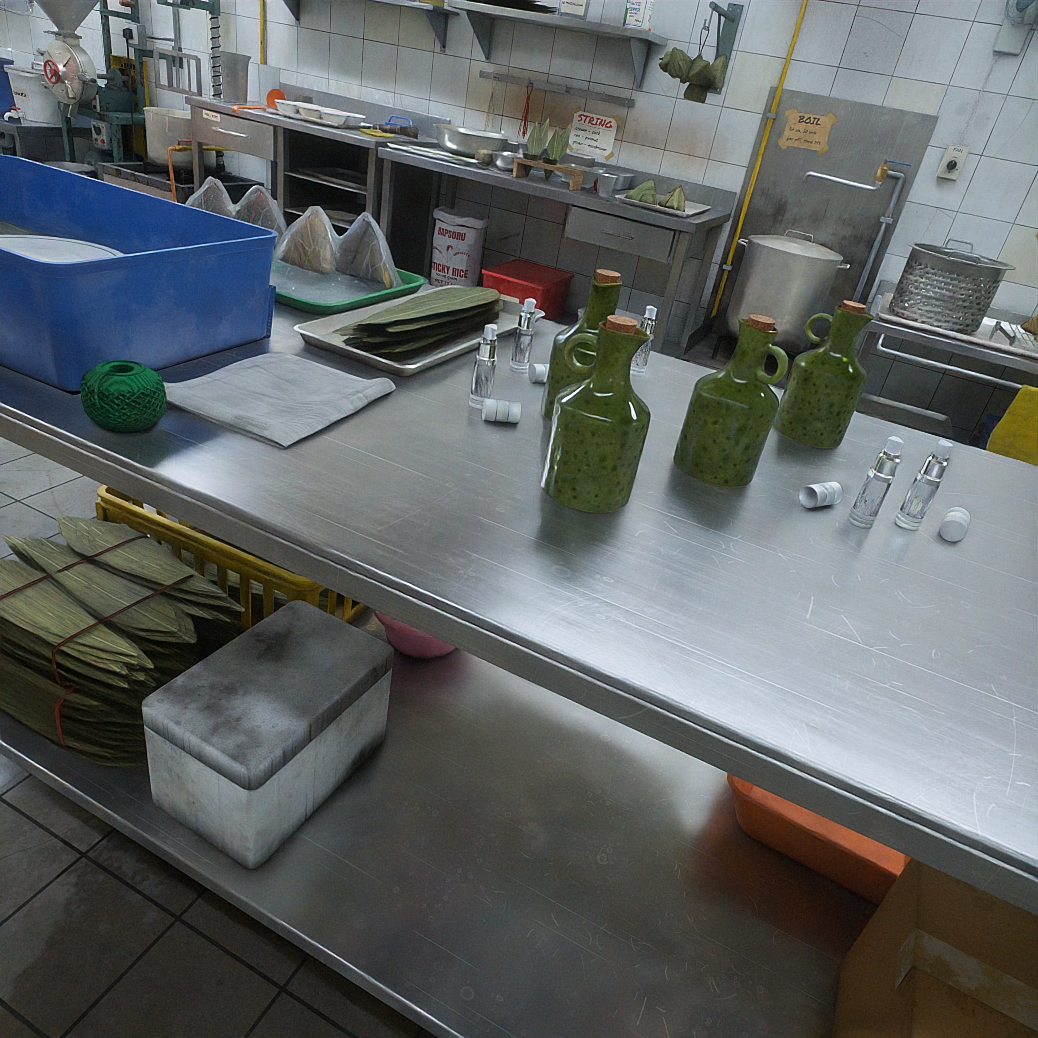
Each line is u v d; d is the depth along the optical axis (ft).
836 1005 3.235
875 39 9.287
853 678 1.906
